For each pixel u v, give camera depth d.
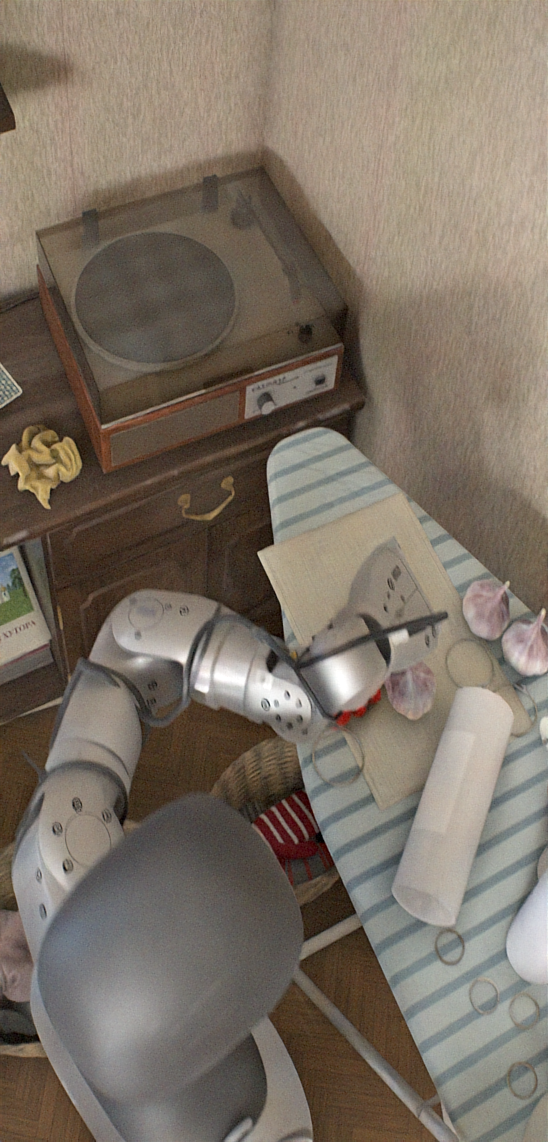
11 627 1.831
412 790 1.053
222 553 1.773
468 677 1.123
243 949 0.508
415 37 1.257
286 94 1.647
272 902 0.528
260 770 1.879
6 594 1.864
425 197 1.353
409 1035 1.774
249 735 2.037
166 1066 0.494
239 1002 0.508
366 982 1.815
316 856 1.846
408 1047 1.763
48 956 0.515
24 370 1.619
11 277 1.727
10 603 1.855
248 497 1.695
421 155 1.331
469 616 1.132
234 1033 0.516
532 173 1.128
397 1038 1.770
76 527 1.538
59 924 0.517
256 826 1.857
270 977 0.521
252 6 1.579
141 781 1.972
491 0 1.095
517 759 1.079
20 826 0.773
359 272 1.596
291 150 1.692
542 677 1.130
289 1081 0.672
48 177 1.625
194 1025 0.494
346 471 1.250
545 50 1.040
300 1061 1.740
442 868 0.951
